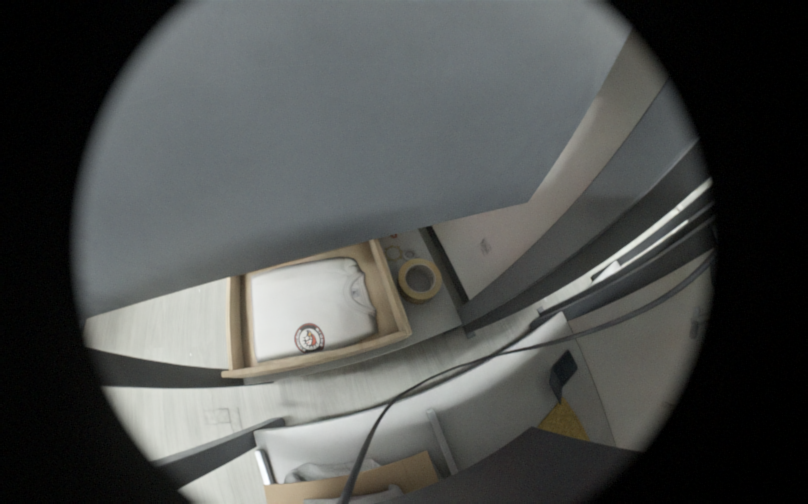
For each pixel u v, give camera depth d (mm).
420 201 93
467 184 93
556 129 75
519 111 63
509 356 447
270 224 72
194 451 148
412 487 250
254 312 454
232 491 277
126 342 441
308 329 445
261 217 67
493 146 76
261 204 63
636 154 89
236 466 336
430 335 477
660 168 73
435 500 97
